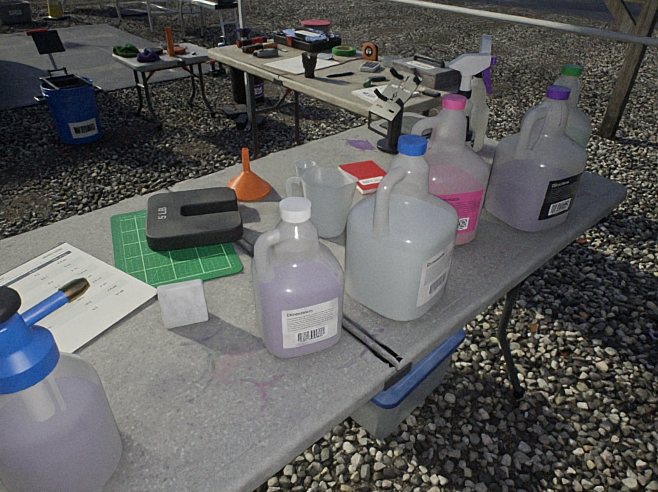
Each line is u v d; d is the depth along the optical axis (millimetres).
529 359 1746
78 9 7643
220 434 620
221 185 1189
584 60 5591
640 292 2061
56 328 765
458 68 1109
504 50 5881
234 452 599
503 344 1544
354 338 767
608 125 3494
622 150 3366
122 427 625
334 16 7631
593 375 1674
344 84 1934
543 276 2150
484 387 1633
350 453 1421
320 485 1329
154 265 908
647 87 4708
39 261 910
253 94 2495
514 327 1871
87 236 989
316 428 638
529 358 1749
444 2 9266
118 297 828
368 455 1410
